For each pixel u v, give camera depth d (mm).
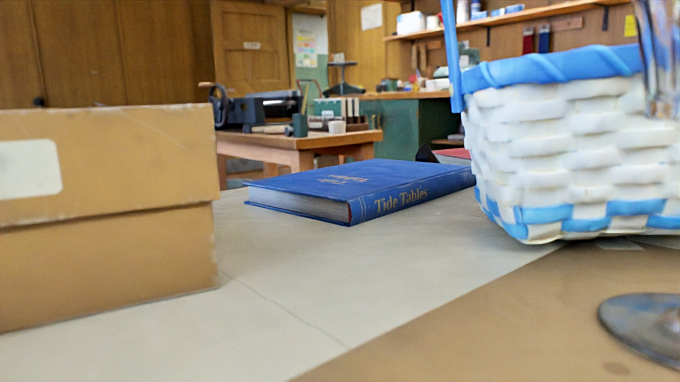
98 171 207
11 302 204
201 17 5601
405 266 271
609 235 286
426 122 3339
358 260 284
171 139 219
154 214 225
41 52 4663
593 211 268
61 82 4804
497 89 260
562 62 240
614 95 245
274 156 1984
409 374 164
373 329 198
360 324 203
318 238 332
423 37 3977
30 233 203
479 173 335
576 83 244
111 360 181
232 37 5385
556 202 267
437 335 190
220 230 362
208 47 5704
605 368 163
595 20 2870
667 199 262
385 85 3944
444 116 3452
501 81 255
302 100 2281
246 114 2197
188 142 223
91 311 219
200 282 241
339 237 332
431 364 169
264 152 2053
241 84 5519
